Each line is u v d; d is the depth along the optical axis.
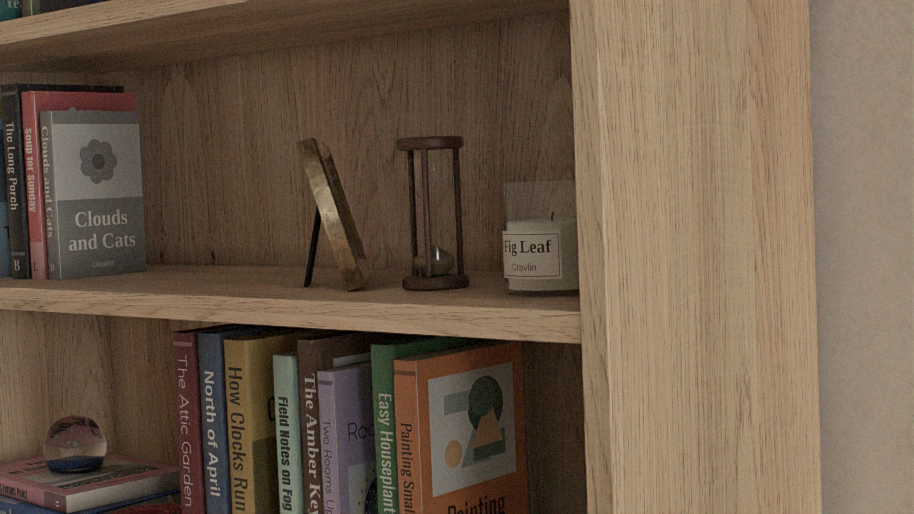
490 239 1.313
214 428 1.266
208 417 1.271
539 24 1.257
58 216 1.431
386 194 1.398
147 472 1.496
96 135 1.466
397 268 1.391
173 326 1.644
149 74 1.641
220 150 1.565
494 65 1.295
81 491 1.415
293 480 1.200
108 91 1.537
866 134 1.090
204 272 1.454
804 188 1.084
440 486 1.115
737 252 1.003
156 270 1.525
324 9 1.155
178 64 1.603
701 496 0.965
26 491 1.456
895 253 1.082
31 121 1.438
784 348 1.060
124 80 1.674
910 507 1.088
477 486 1.151
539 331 0.916
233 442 1.256
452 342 1.169
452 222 1.343
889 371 1.091
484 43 1.301
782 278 1.057
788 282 1.064
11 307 1.341
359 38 1.404
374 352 1.129
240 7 1.119
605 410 0.880
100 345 1.718
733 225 0.998
